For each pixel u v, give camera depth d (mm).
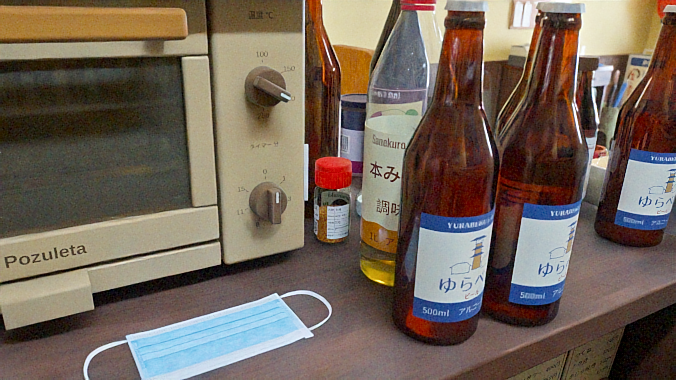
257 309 452
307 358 394
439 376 379
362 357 396
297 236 518
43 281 404
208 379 370
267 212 473
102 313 442
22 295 385
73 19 330
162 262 455
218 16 413
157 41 396
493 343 416
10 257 393
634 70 5226
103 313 442
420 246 387
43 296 389
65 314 401
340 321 439
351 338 418
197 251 469
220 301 463
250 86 431
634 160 558
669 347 625
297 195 502
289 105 468
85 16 333
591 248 581
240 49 430
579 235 613
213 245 475
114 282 439
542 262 413
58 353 392
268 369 381
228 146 451
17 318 385
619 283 510
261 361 389
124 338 411
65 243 410
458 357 399
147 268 450
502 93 4647
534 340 423
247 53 434
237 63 432
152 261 450
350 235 597
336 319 442
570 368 621
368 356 398
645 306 501
